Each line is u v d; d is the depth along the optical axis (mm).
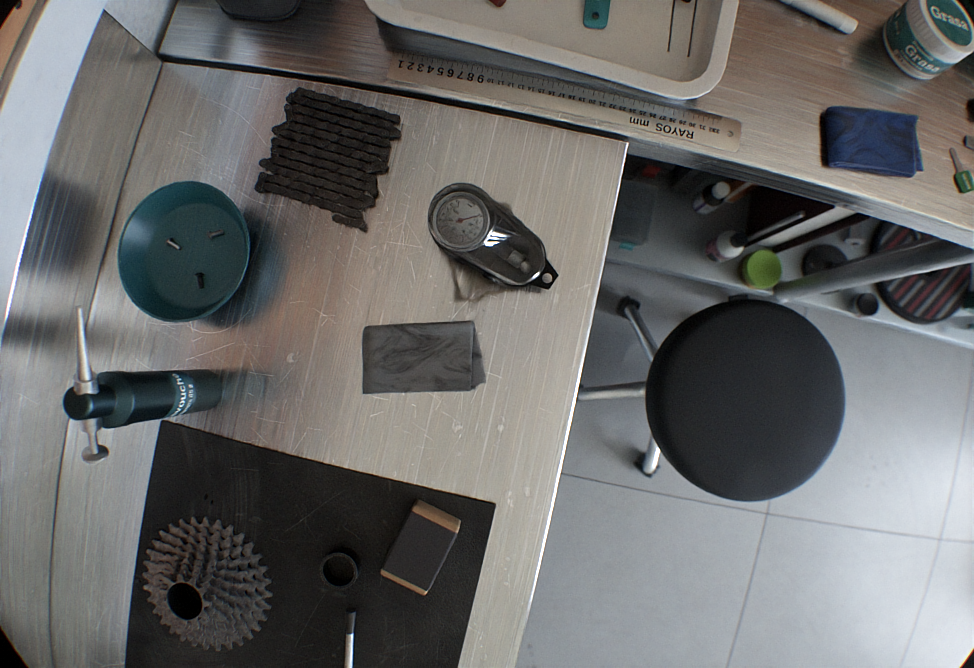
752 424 778
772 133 467
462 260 436
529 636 1274
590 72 435
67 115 375
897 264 715
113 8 408
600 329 1322
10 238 343
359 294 458
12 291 360
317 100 468
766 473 773
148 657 434
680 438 778
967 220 462
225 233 446
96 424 312
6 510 378
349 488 444
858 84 471
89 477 447
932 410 1307
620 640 1272
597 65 435
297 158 459
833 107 457
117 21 396
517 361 454
